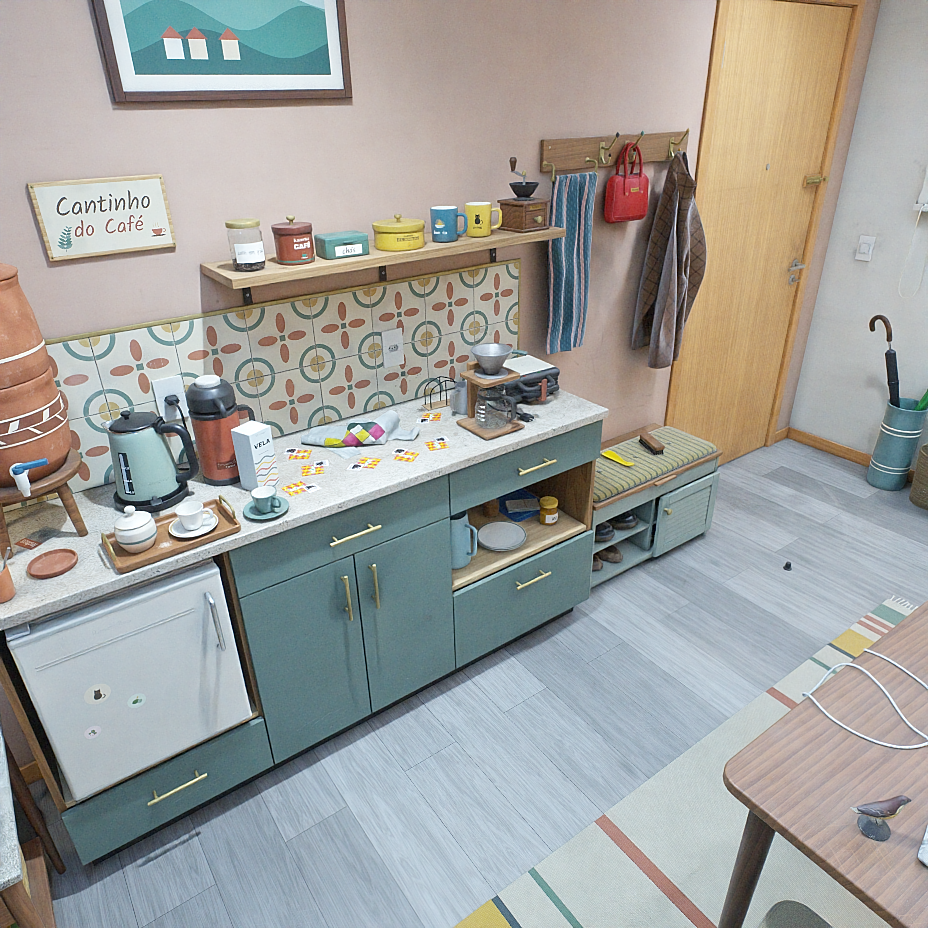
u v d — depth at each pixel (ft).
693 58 8.333
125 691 5.283
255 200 6.002
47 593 4.757
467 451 6.558
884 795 3.711
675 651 8.183
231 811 6.448
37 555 5.172
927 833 3.487
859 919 5.462
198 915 5.620
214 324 6.160
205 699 5.744
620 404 9.972
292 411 6.924
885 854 3.423
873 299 11.279
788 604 8.893
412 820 6.324
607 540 9.058
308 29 5.705
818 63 9.736
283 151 5.987
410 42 6.278
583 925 5.470
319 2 5.678
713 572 9.531
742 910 4.291
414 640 7.022
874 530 10.357
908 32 9.866
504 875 5.853
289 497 5.858
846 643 8.216
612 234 8.632
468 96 6.806
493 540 7.836
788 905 4.112
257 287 6.293
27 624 4.765
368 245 6.036
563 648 8.272
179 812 6.074
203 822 6.355
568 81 7.419
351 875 5.884
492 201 7.421
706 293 10.192
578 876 5.817
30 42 4.757
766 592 9.119
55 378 5.582
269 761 6.474
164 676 5.434
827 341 12.099
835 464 12.240
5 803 4.412
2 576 4.602
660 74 8.126
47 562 5.059
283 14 5.558
